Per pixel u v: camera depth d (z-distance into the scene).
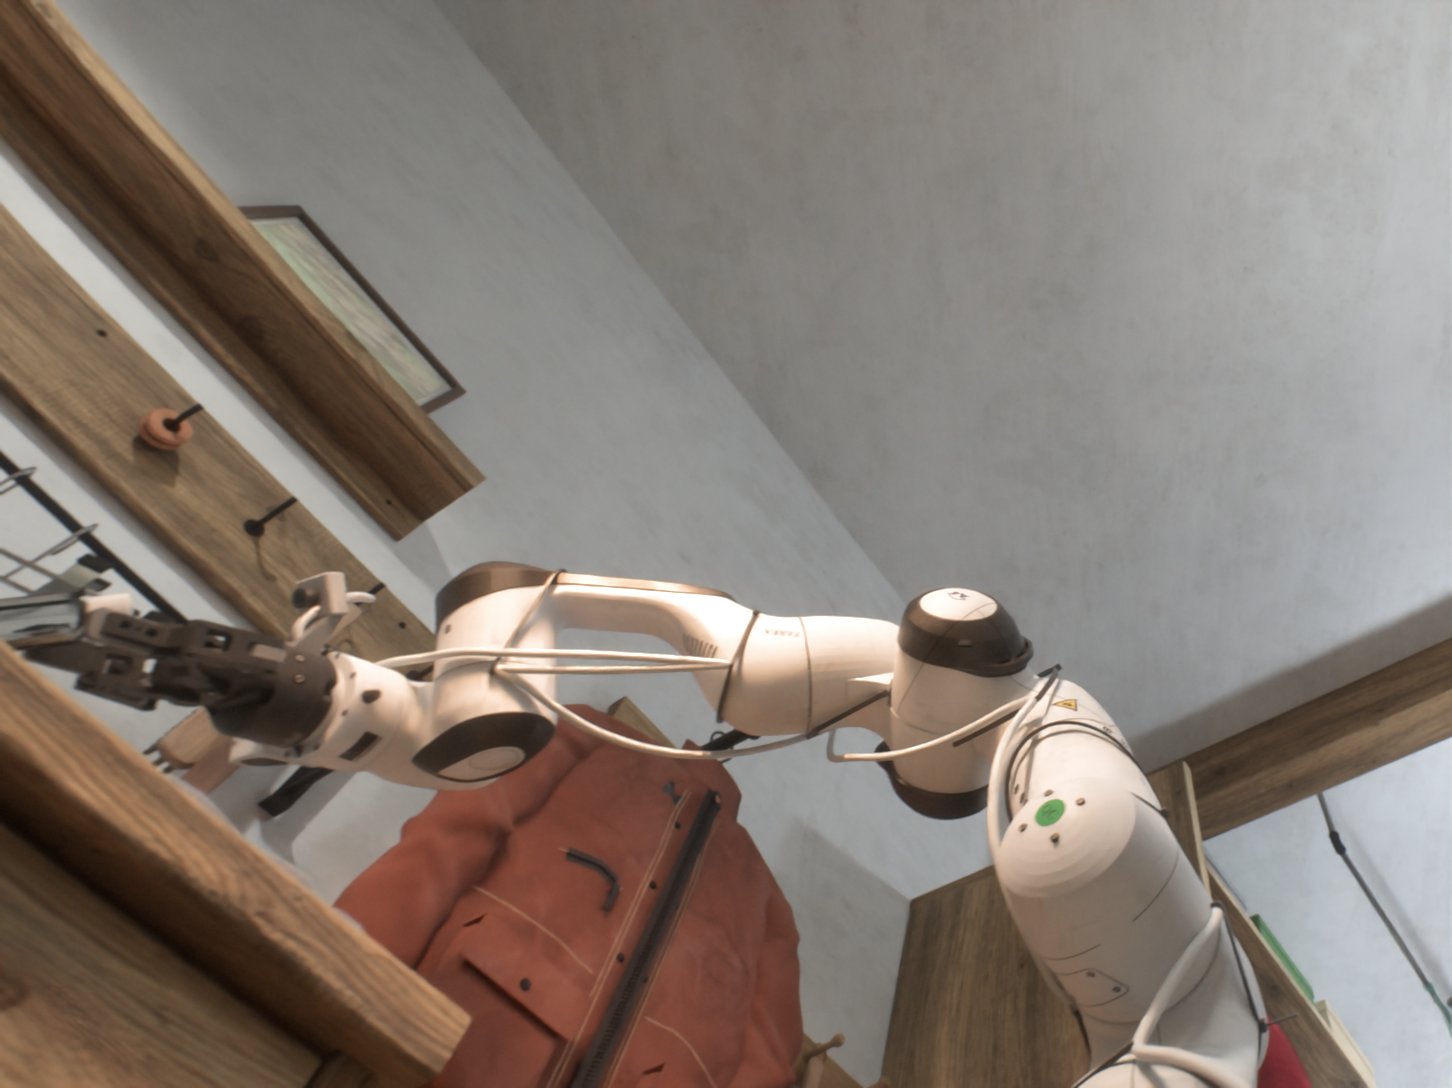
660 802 1.337
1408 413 2.459
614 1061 1.065
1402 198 2.225
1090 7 2.068
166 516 1.075
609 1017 1.073
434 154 1.847
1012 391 2.465
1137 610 2.744
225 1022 0.479
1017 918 0.594
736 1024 1.262
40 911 0.435
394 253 1.627
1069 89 2.143
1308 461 2.526
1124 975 0.566
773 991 1.333
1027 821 0.586
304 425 1.296
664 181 2.255
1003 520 2.629
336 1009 0.505
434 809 1.038
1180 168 2.211
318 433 1.309
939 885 2.195
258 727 0.706
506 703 0.792
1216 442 2.510
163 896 0.470
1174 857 0.587
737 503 2.223
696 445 2.187
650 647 1.729
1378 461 2.520
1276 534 2.624
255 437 1.244
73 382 1.052
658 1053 1.121
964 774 0.871
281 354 1.289
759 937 1.378
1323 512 2.591
